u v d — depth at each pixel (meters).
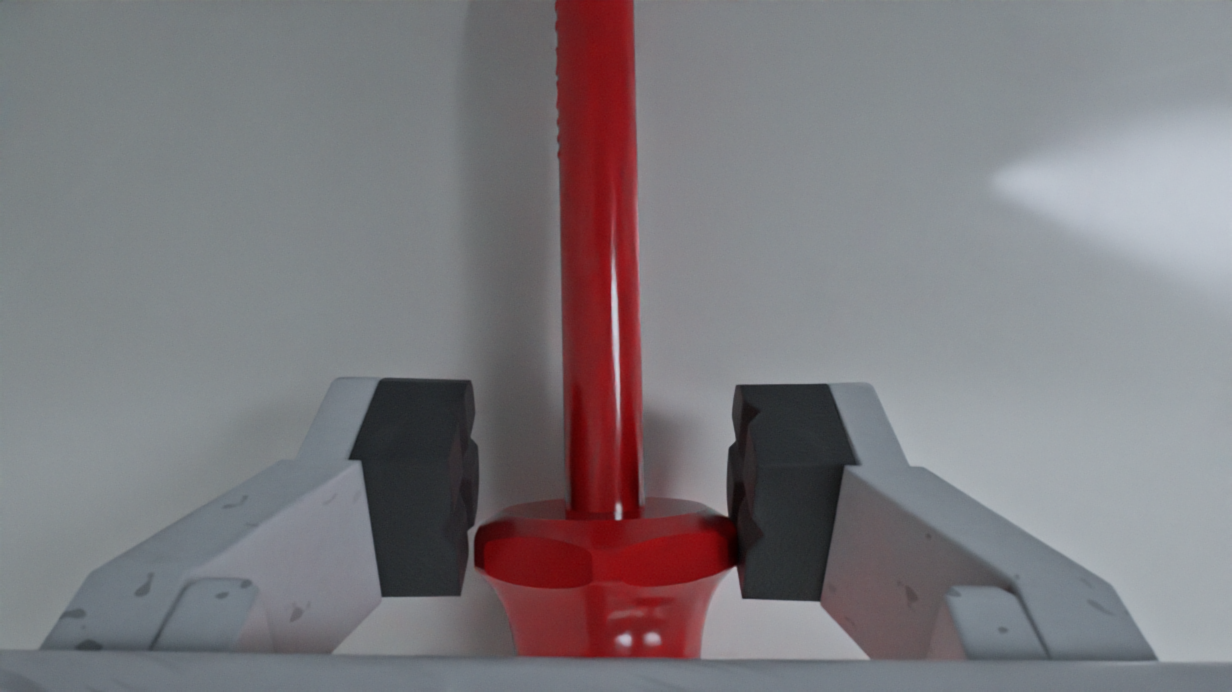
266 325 0.121
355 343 0.121
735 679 0.056
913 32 0.125
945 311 0.125
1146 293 0.126
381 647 0.122
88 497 0.120
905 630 0.086
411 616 0.122
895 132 0.124
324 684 0.055
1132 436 0.126
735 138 0.123
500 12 0.122
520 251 0.122
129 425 0.120
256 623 0.071
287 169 0.121
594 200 0.104
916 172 0.125
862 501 0.087
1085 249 0.126
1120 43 0.126
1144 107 0.126
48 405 0.120
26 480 0.119
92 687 0.054
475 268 0.122
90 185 0.120
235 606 0.070
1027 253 0.125
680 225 0.123
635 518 0.097
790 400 0.098
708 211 0.123
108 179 0.120
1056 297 0.126
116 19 0.120
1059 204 0.126
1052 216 0.126
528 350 0.122
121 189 0.120
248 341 0.121
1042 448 0.126
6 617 0.119
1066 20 0.125
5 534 0.119
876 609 0.089
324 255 0.121
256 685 0.055
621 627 0.095
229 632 0.068
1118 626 0.069
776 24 0.124
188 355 0.120
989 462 0.125
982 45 0.125
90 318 0.120
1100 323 0.126
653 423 0.123
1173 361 0.126
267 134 0.121
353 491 0.088
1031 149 0.125
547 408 0.123
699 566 0.096
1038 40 0.125
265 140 0.121
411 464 0.089
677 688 0.055
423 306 0.122
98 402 0.120
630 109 0.107
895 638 0.088
